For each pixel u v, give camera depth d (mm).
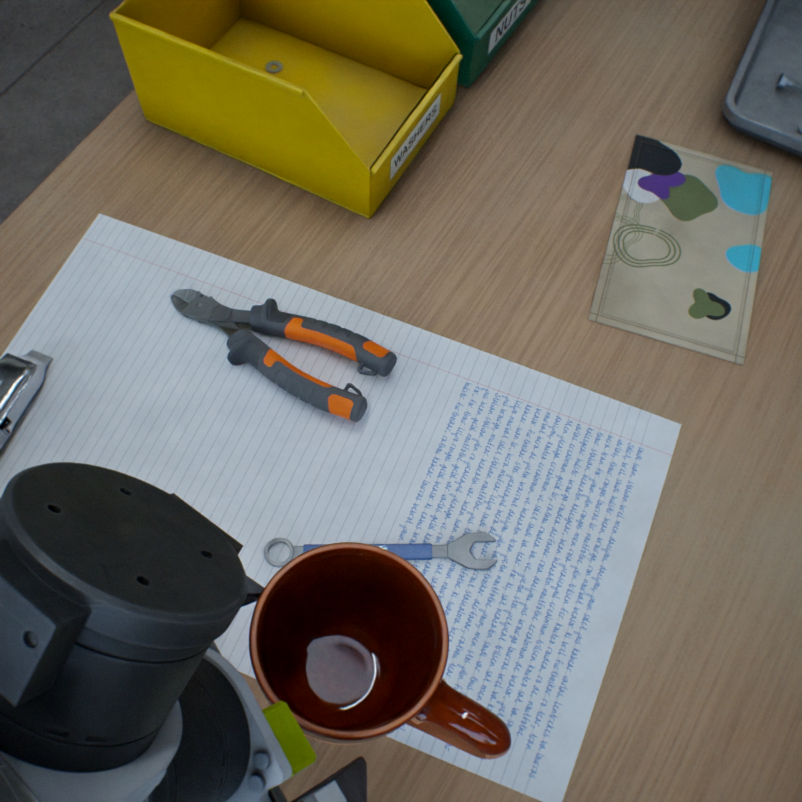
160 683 172
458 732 350
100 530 175
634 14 833
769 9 799
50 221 719
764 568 598
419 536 606
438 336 674
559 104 779
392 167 707
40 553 157
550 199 732
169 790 225
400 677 422
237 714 258
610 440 638
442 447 635
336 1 740
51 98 1898
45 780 165
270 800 262
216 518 610
